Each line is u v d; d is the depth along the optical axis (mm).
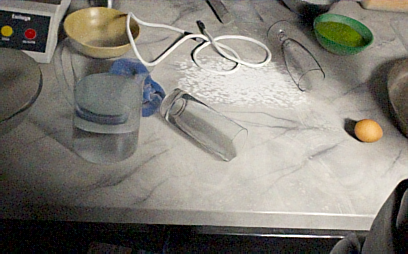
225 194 874
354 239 577
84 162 876
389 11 1471
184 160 917
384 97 1159
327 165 967
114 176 864
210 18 1289
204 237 883
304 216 875
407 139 1062
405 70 1229
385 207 505
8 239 888
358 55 1273
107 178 858
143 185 860
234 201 866
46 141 897
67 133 919
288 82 1141
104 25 1149
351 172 963
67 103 977
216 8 1296
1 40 1015
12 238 887
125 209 824
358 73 1214
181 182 878
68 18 1090
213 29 1254
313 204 889
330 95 1131
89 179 851
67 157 878
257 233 895
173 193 857
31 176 836
